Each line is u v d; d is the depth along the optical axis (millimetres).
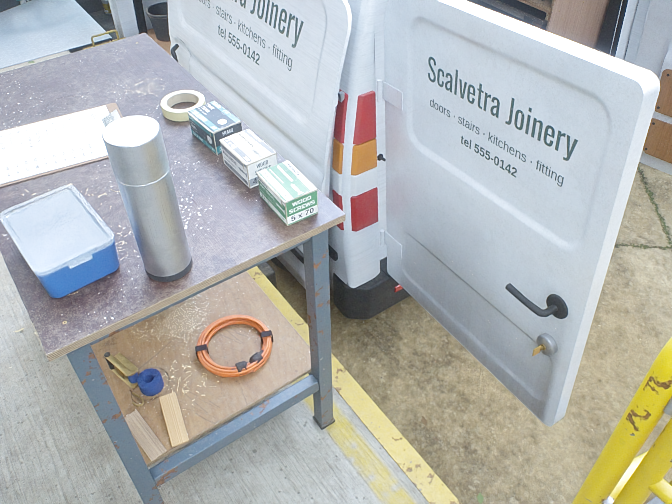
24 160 1342
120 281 1084
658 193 3443
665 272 3007
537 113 1391
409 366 2630
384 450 1688
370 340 2733
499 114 1502
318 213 1209
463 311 2000
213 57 2322
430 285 2128
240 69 2187
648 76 1141
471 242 1800
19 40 3529
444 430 2412
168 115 1453
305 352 1633
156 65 1656
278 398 1547
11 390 1842
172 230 1016
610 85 1185
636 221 3277
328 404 1675
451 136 1705
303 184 1178
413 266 2185
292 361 1612
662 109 2600
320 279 1326
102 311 1035
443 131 1729
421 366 2630
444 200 1840
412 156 1903
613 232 1352
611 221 1320
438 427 2422
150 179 932
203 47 2367
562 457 2325
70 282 1047
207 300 1769
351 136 1952
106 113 1475
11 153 1361
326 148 1876
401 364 2638
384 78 1989
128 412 1510
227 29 2195
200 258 1123
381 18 1862
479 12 1443
